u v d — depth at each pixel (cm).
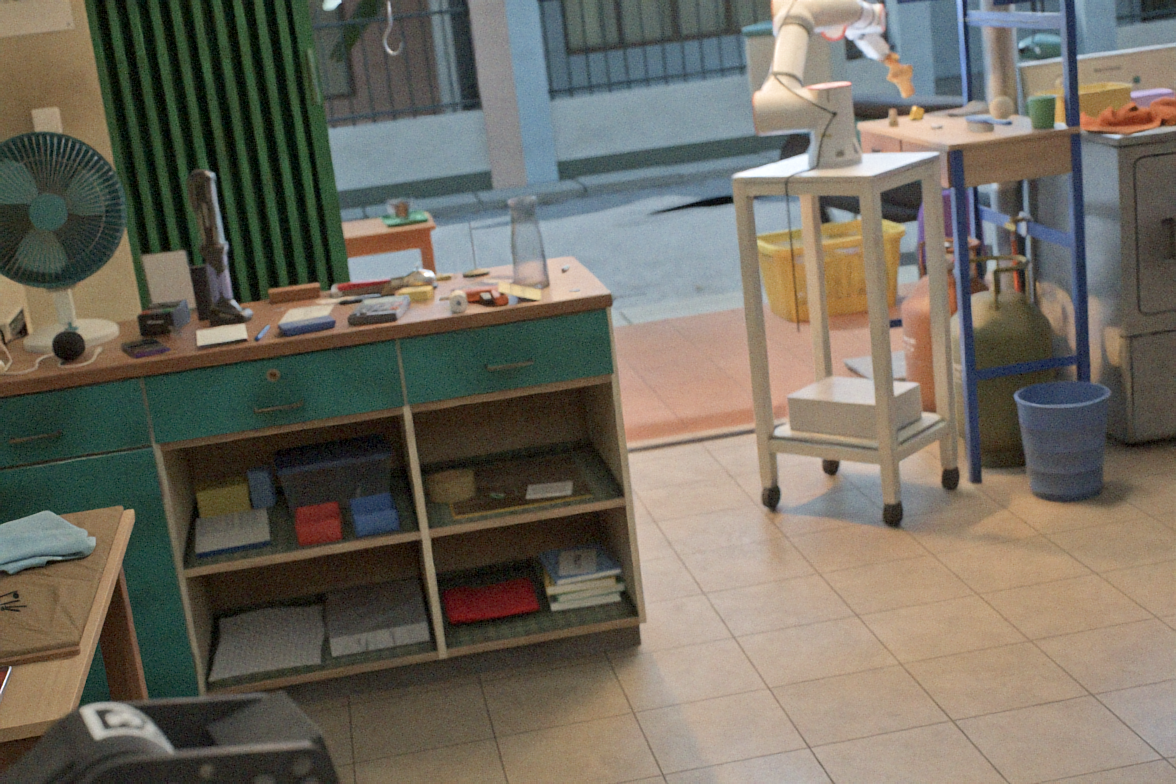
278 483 414.3
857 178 430.6
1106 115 485.6
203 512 401.8
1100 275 491.2
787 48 465.0
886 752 330.1
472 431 419.5
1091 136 483.3
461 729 362.3
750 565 437.3
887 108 862.4
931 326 465.1
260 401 360.1
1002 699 346.4
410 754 353.5
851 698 355.0
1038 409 450.2
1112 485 464.7
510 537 427.5
